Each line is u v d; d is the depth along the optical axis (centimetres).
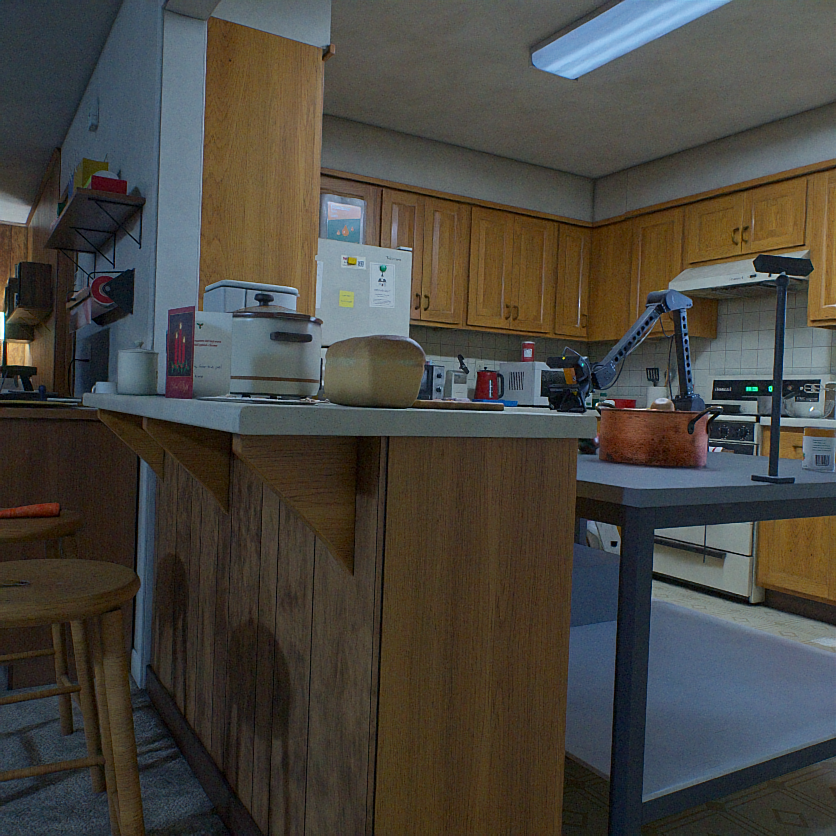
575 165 481.1
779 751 158.7
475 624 119.8
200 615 189.1
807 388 376.6
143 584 237.4
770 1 281.3
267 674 147.6
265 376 170.0
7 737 201.5
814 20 293.5
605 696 185.1
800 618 351.2
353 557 116.5
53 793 174.7
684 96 369.2
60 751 194.8
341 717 119.1
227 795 163.4
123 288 265.7
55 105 413.0
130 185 276.5
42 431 234.6
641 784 137.6
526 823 126.6
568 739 160.4
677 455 191.7
